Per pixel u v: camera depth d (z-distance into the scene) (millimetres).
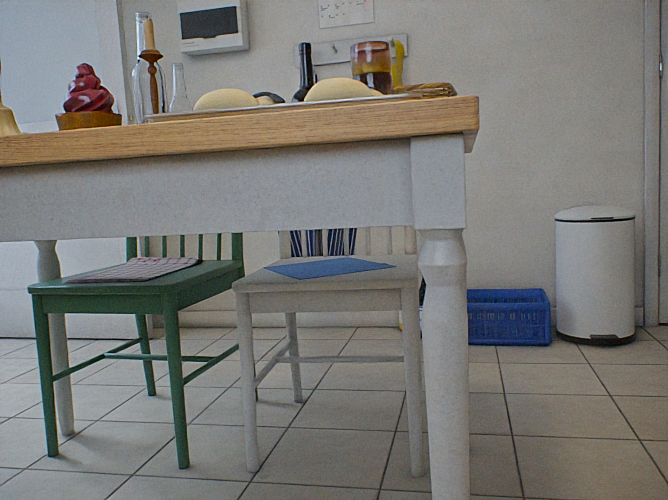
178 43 2750
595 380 1865
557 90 2428
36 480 1417
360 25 2563
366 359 1553
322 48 2592
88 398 1972
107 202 832
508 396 1774
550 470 1323
